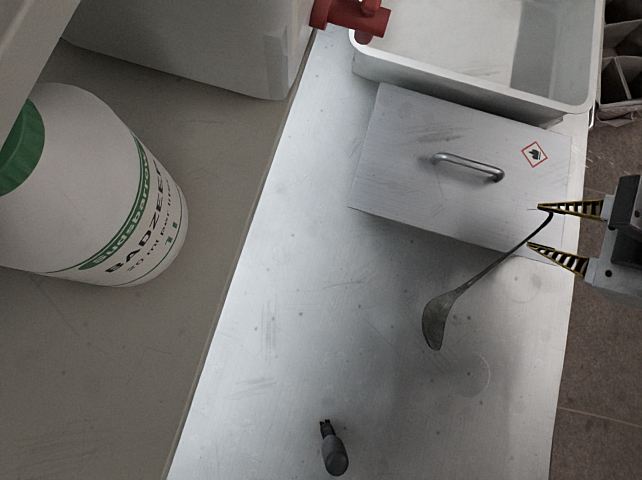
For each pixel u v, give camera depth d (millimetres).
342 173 811
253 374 686
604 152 1821
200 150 435
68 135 242
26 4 135
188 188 421
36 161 214
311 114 845
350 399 685
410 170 738
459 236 708
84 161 243
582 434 1445
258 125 448
